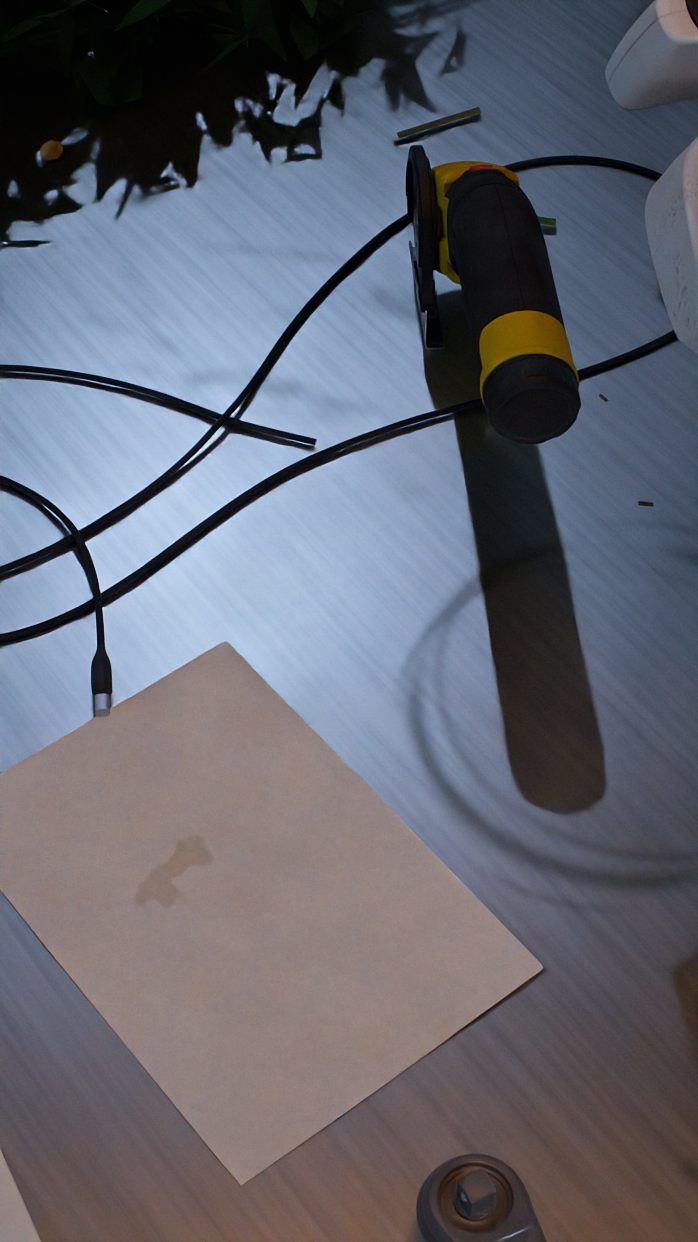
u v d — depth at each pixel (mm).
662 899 828
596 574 938
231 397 1009
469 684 898
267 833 847
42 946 813
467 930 817
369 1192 747
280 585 933
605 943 815
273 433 989
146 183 1115
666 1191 747
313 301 1048
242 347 1032
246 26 1129
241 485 972
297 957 810
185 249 1080
